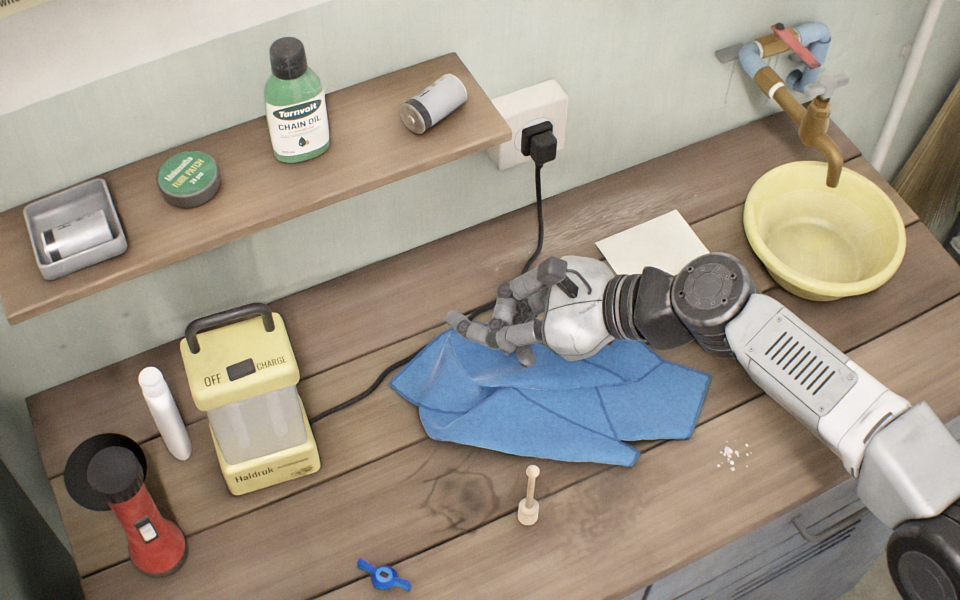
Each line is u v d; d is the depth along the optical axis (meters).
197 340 1.003
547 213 1.382
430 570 1.103
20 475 1.327
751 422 1.205
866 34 1.458
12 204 1.008
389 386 1.232
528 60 1.198
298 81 0.963
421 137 1.058
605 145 1.378
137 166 1.036
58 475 1.161
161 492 1.150
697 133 1.450
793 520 1.254
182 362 1.248
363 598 1.084
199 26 0.963
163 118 1.023
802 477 1.164
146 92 0.990
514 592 1.089
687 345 1.266
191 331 0.985
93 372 1.238
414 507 1.145
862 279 1.304
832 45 1.441
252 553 1.111
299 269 1.285
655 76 1.319
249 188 1.019
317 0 1.005
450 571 1.102
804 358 0.862
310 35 1.033
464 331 1.059
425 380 1.231
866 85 1.558
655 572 1.101
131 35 0.935
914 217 1.384
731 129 1.480
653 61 1.296
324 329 1.277
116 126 1.002
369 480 1.163
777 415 1.210
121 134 1.013
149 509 1.013
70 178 1.021
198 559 1.105
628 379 1.233
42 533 1.363
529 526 1.132
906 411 0.807
